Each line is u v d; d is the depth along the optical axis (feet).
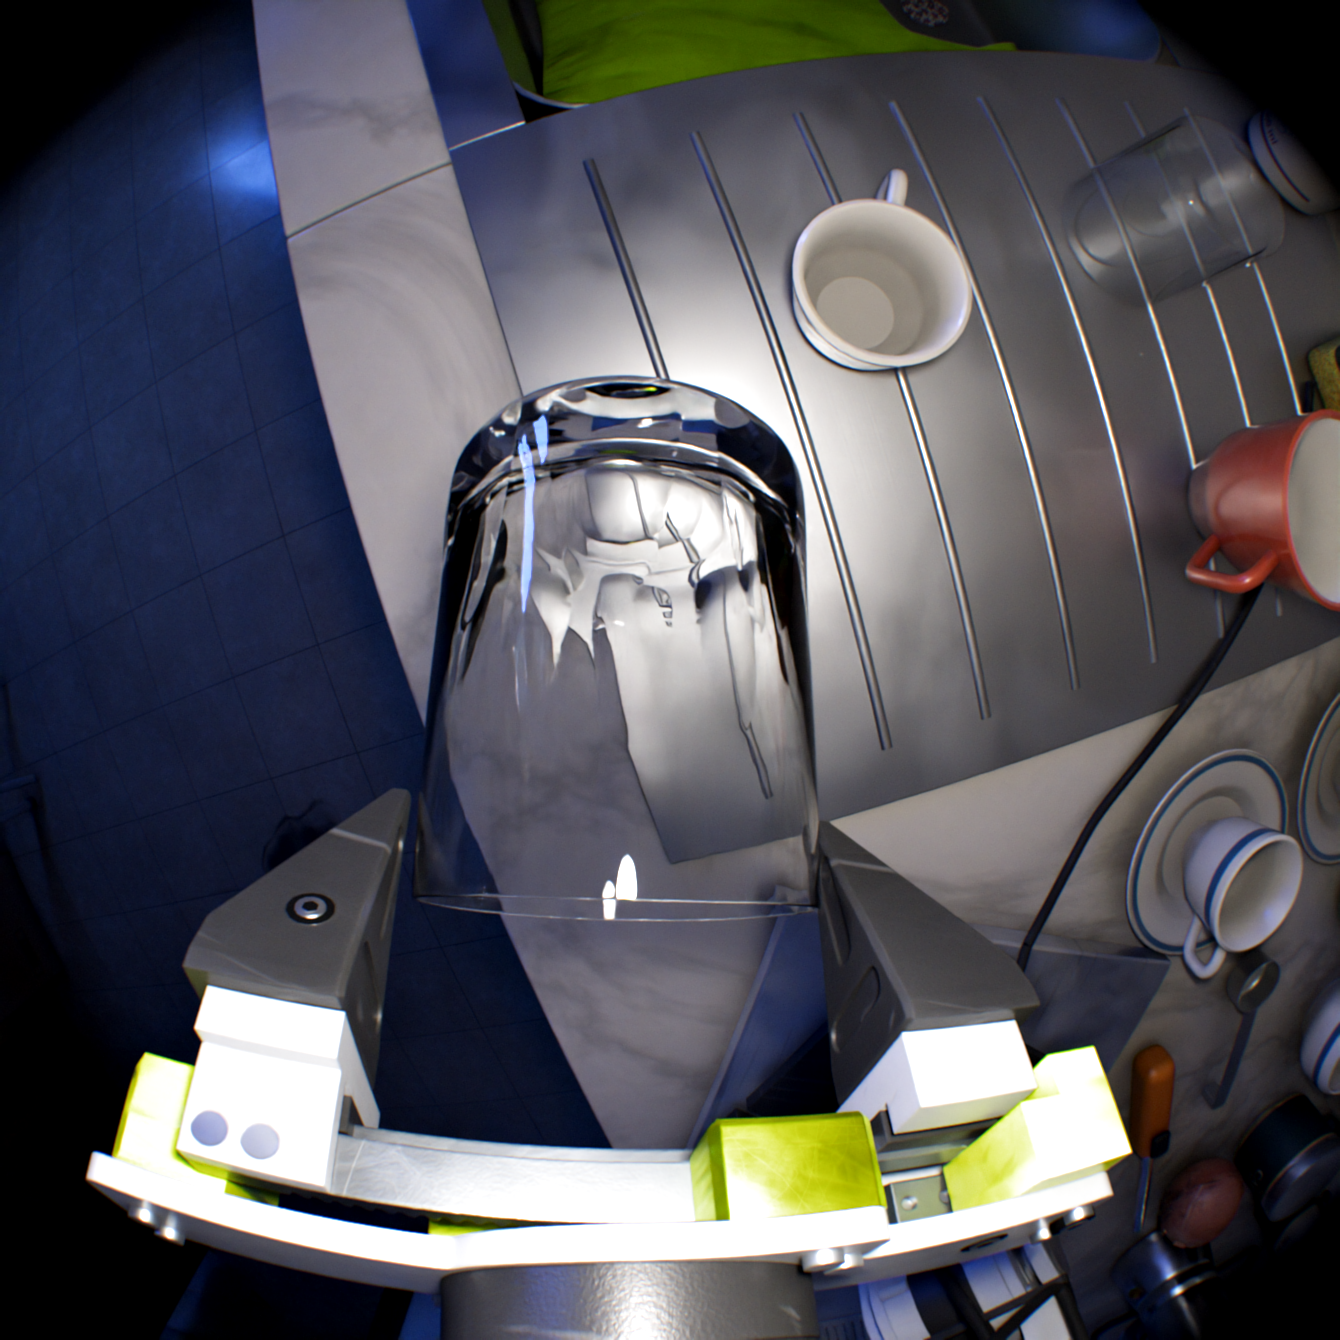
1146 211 0.822
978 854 1.082
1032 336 0.896
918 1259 0.302
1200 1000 1.140
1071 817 1.062
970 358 0.912
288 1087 0.295
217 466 3.901
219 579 4.059
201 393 3.797
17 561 4.095
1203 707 1.009
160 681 4.232
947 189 0.851
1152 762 1.035
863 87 0.816
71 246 3.532
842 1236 0.249
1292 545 0.648
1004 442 0.936
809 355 0.926
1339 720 0.961
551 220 0.896
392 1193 0.275
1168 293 0.854
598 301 0.923
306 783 4.325
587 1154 0.342
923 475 0.955
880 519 0.972
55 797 4.512
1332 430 0.644
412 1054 4.774
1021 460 0.940
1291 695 0.993
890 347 0.873
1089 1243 1.334
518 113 0.853
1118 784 1.031
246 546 4.006
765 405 0.946
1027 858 1.081
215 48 3.152
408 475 0.995
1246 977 1.060
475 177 0.881
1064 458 0.934
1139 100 0.762
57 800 4.516
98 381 3.782
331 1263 0.265
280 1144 0.270
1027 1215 0.291
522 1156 0.335
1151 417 0.907
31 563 4.094
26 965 4.500
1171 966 1.122
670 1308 0.220
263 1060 0.302
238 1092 0.284
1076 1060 0.347
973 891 1.097
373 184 0.891
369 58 0.830
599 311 0.926
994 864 1.085
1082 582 0.973
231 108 3.306
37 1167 3.935
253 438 3.856
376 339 0.951
